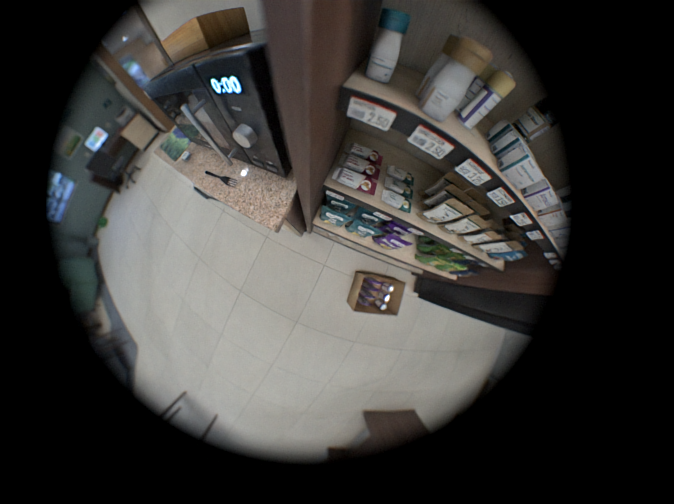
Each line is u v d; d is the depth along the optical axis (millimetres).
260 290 1004
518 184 81
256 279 1039
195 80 120
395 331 817
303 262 1098
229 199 333
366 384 600
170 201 1310
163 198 1329
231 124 203
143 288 866
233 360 708
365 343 800
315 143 147
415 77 187
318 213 717
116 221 1177
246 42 97
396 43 91
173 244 1117
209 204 1290
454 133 118
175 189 1373
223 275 1037
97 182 873
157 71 2515
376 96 127
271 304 961
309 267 1082
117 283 793
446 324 749
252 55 87
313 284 1029
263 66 107
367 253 965
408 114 123
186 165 383
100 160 717
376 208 388
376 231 514
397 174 408
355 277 999
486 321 229
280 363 735
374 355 739
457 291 511
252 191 340
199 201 1304
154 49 1788
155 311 785
